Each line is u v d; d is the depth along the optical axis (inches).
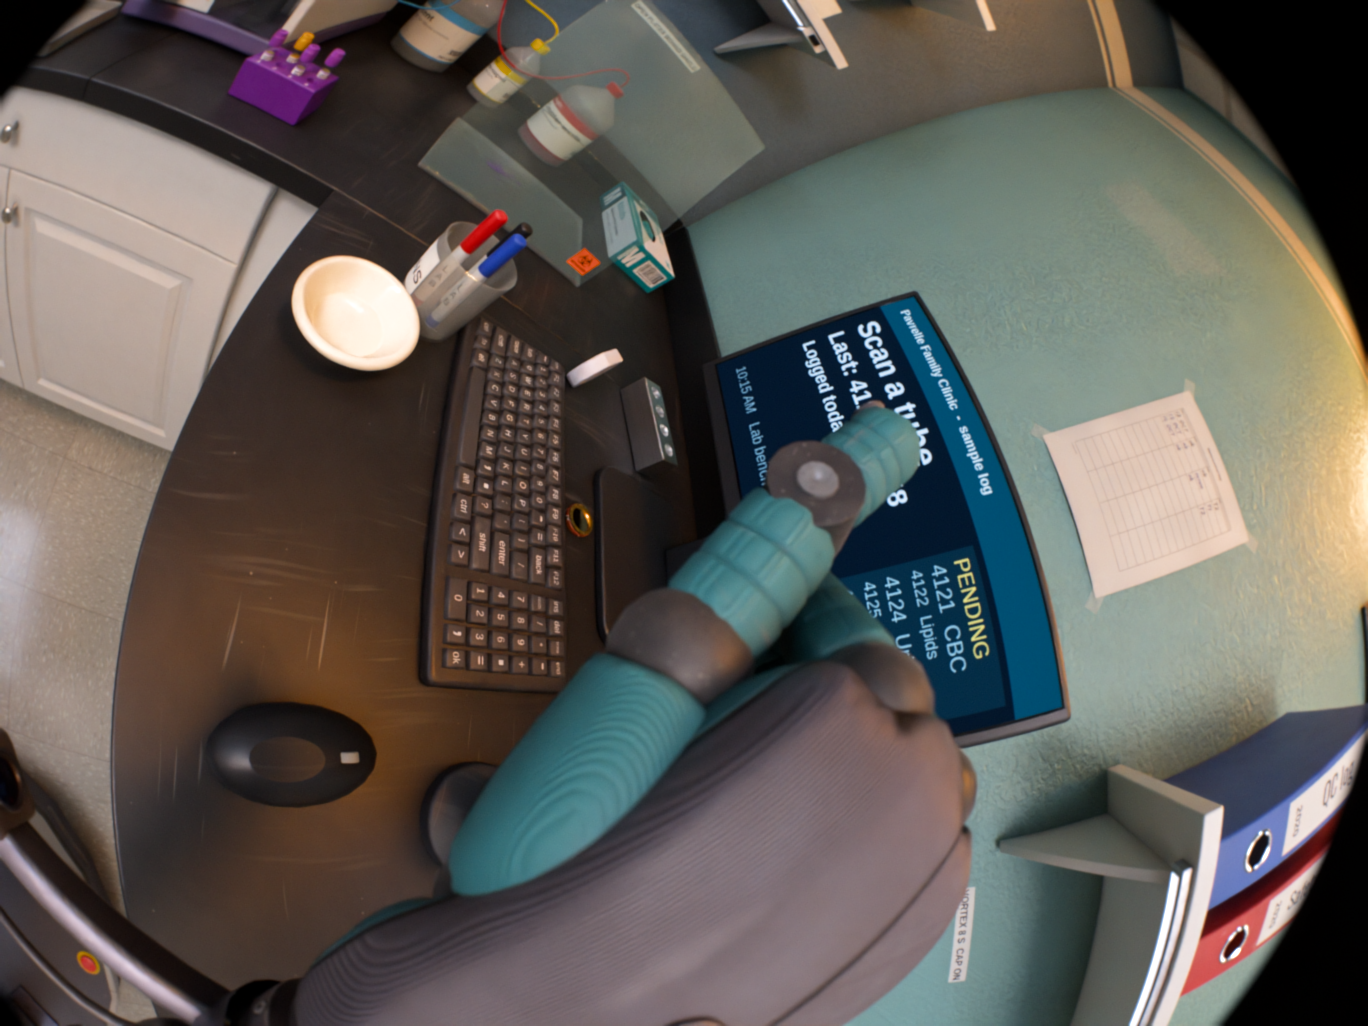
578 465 20.47
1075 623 14.17
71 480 20.55
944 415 15.03
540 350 20.47
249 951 5.43
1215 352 8.75
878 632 2.25
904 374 16.39
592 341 24.54
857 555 15.76
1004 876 12.58
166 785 5.76
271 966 5.62
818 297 27.58
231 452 8.93
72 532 20.39
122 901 14.13
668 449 24.34
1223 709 7.15
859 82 22.11
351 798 9.26
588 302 25.51
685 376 32.30
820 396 18.38
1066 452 15.76
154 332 16.38
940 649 13.13
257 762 6.79
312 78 9.29
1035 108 16.18
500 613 13.86
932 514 14.51
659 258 31.06
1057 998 7.25
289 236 15.24
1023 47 11.65
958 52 15.73
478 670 12.81
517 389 17.15
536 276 21.88
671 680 2.22
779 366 19.96
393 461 13.04
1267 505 6.38
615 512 20.93
